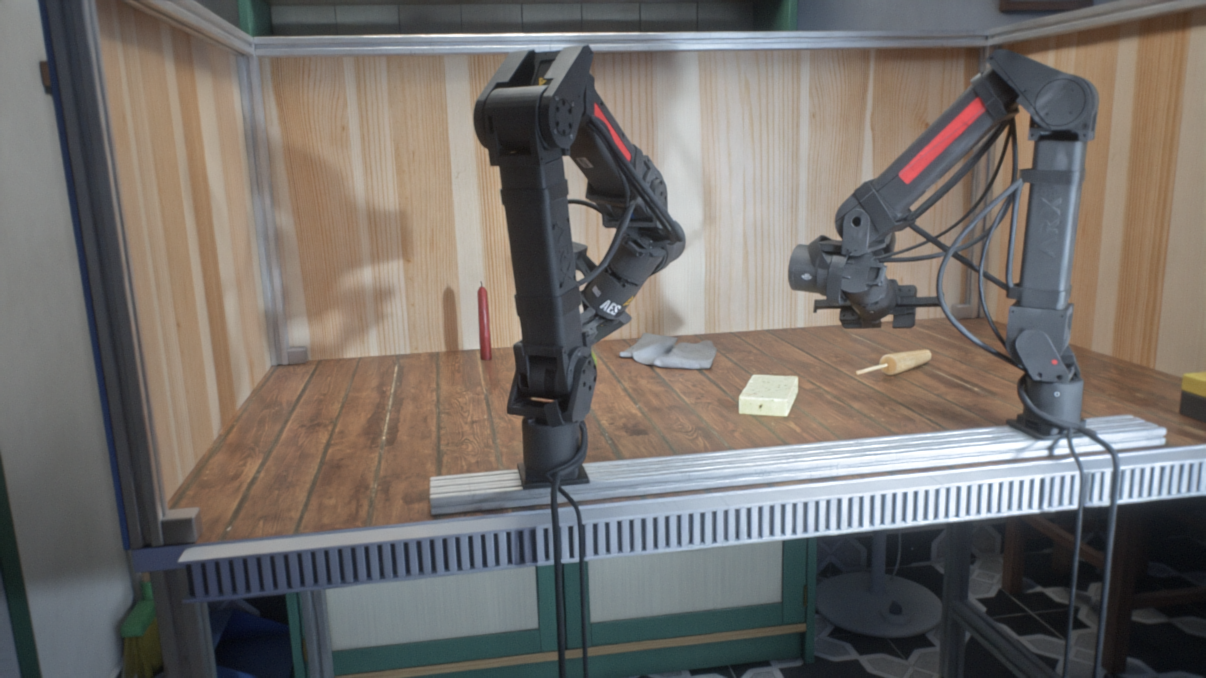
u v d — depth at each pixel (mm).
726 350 1620
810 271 1160
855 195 1110
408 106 1585
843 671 2081
